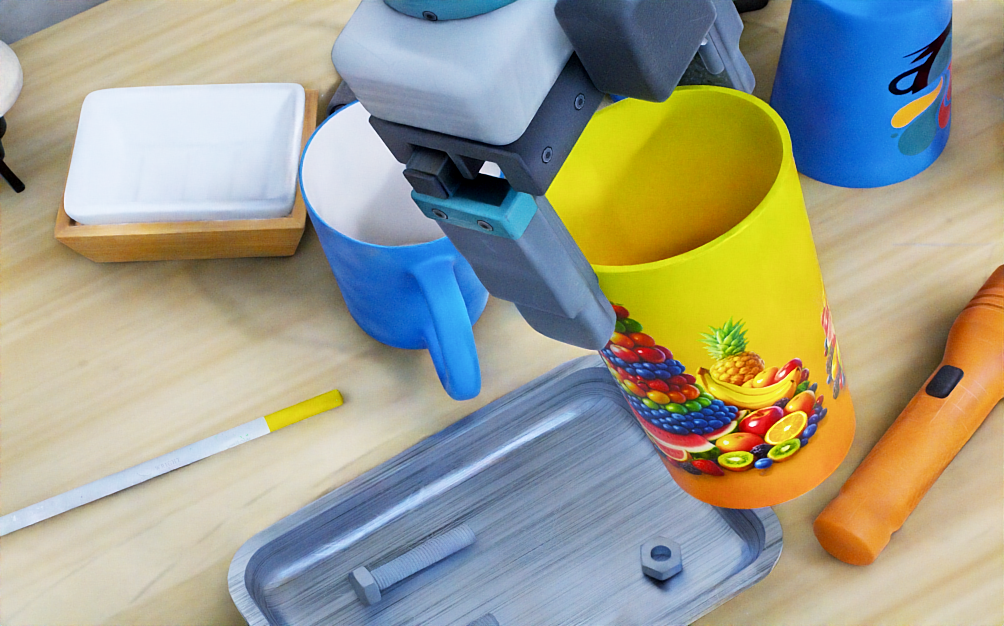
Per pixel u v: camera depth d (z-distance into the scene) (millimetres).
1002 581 818
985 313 852
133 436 914
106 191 970
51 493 899
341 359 928
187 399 924
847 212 949
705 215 619
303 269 965
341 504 850
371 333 921
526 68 470
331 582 850
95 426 920
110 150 984
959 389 839
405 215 937
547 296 533
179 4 1095
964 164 959
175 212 935
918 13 877
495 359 918
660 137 599
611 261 619
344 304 949
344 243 836
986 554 826
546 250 518
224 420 914
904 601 817
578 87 492
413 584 845
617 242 618
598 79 490
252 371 930
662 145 601
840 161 944
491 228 505
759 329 562
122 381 935
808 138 945
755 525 825
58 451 914
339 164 889
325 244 859
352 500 853
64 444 916
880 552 818
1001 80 990
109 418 922
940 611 812
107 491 889
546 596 834
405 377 918
